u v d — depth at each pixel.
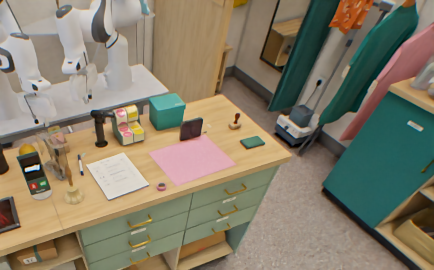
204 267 2.063
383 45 1.893
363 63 1.949
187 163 1.275
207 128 1.416
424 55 1.761
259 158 1.285
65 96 1.609
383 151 1.868
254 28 3.050
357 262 2.052
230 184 1.334
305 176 2.545
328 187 2.318
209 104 1.534
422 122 1.644
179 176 1.232
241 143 1.340
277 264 2.060
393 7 1.862
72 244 1.377
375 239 2.157
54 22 2.323
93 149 1.348
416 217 1.976
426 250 1.905
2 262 1.236
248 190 1.440
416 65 1.805
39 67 2.706
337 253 2.098
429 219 2.051
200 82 2.428
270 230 2.227
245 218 1.656
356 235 2.181
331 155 2.691
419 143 1.687
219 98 1.564
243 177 1.330
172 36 2.571
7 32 1.140
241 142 1.338
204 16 2.115
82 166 1.284
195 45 2.321
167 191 1.185
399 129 1.751
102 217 1.126
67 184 1.224
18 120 1.492
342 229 2.216
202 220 1.489
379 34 1.807
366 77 2.076
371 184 2.004
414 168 1.748
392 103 1.740
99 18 1.035
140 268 1.945
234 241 1.947
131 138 1.336
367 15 2.133
